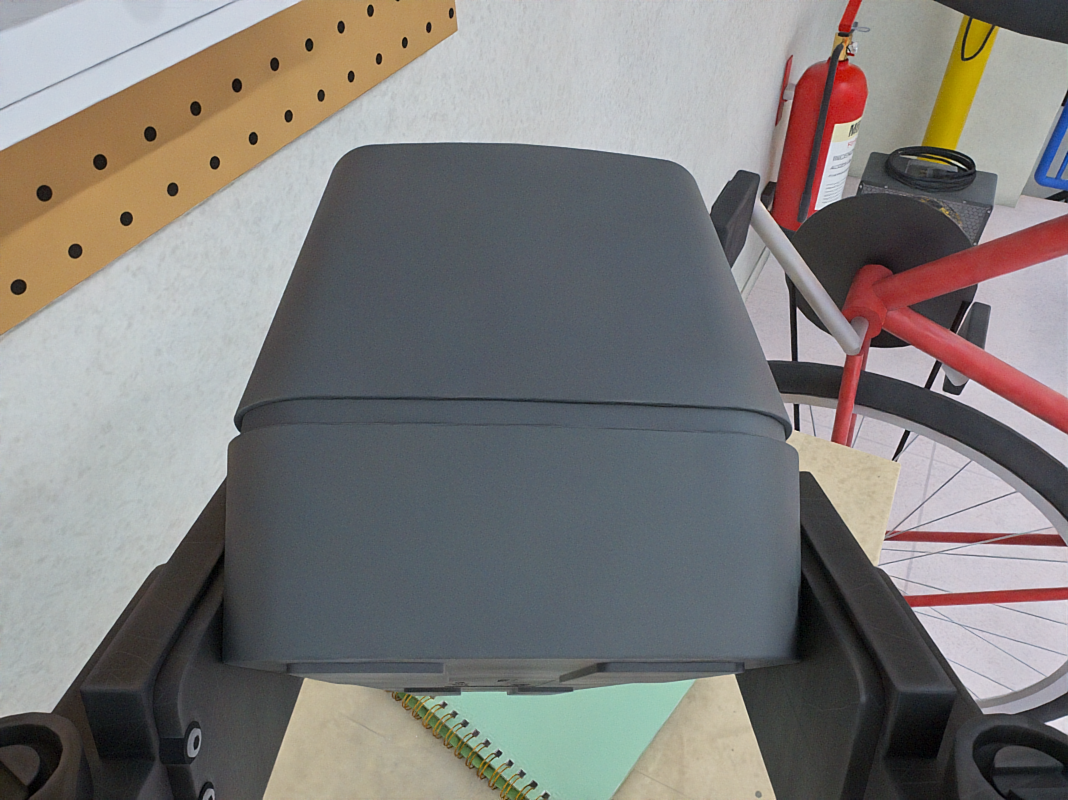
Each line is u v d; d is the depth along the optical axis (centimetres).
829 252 78.6
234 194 40.0
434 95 53.1
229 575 7.7
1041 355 187.7
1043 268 212.1
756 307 204.9
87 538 38.1
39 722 6.5
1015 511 155.7
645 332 8.6
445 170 9.8
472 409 8.0
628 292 8.9
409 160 9.9
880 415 81.7
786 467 8.3
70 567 37.7
